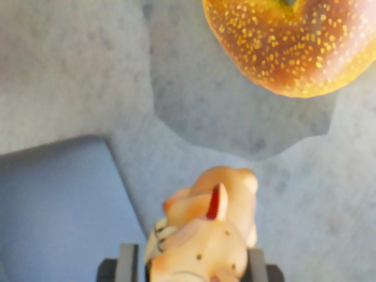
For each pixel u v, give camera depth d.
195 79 0.384
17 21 0.433
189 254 0.240
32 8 0.427
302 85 0.333
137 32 0.398
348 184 0.355
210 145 0.384
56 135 0.426
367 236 0.353
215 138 0.382
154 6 0.392
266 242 0.375
